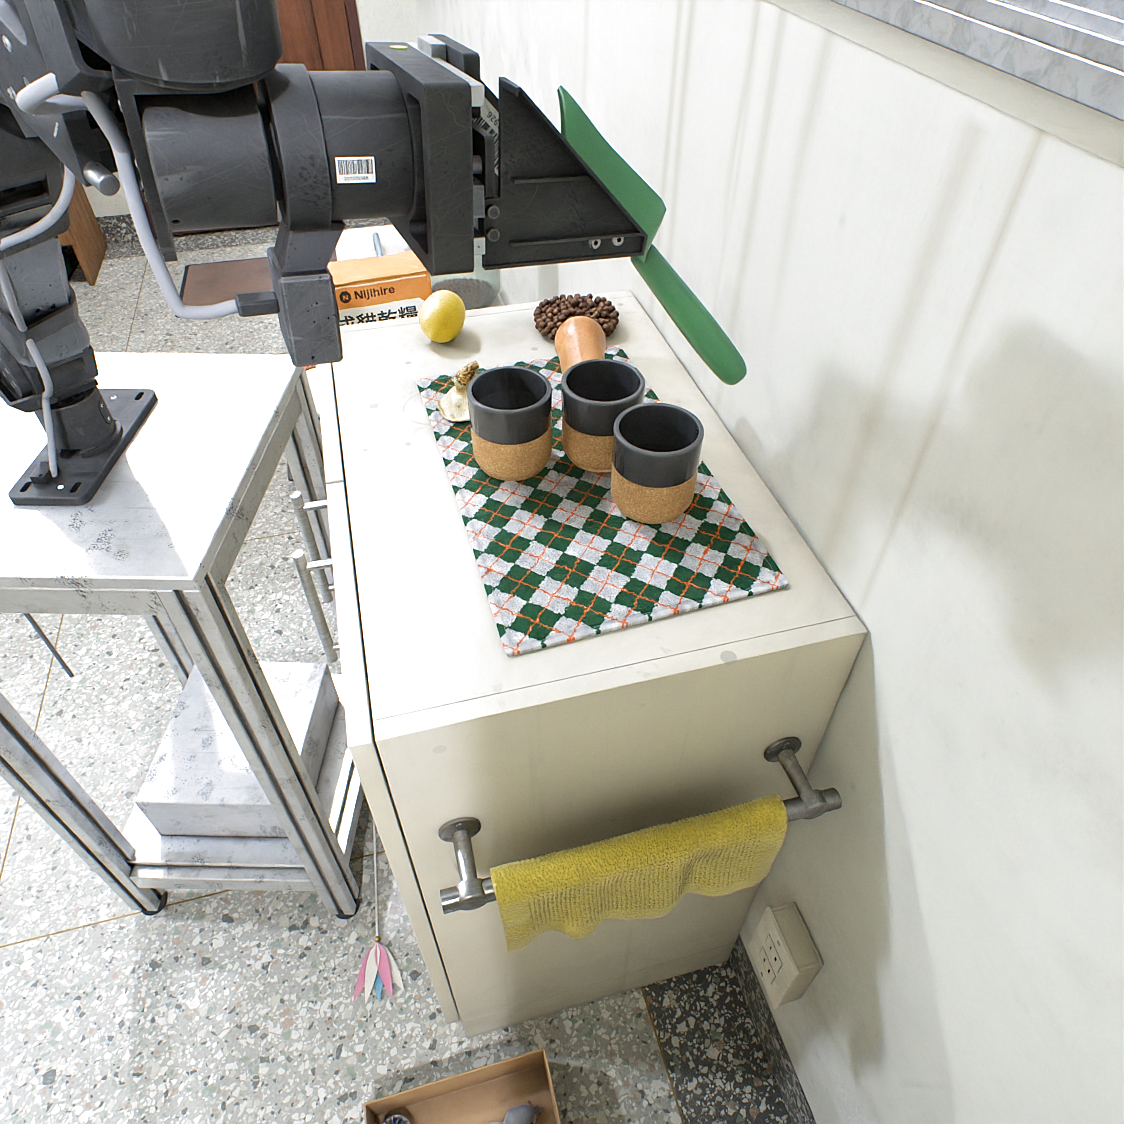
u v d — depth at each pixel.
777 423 0.742
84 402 0.770
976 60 0.501
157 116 0.287
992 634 0.511
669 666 0.623
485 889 0.649
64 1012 1.147
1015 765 0.513
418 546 0.717
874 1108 0.808
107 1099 1.072
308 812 1.004
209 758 1.159
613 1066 1.102
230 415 0.865
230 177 0.302
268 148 0.310
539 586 0.678
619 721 0.644
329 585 0.941
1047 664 0.470
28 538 0.726
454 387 0.851
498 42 1.591
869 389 0.592
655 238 0.957
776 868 0.948
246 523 0.806
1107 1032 0.477
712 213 0.794
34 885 1.277
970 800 0.565
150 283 2.762
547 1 1.212
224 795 1.118
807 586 0.684
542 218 0.350
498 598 0.668
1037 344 0.435
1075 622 0.444
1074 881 0.481
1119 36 0.447
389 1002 1.158
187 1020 1.140
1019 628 0.487
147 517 0.747
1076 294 0.405
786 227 0.664
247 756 0.899
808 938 0.880
